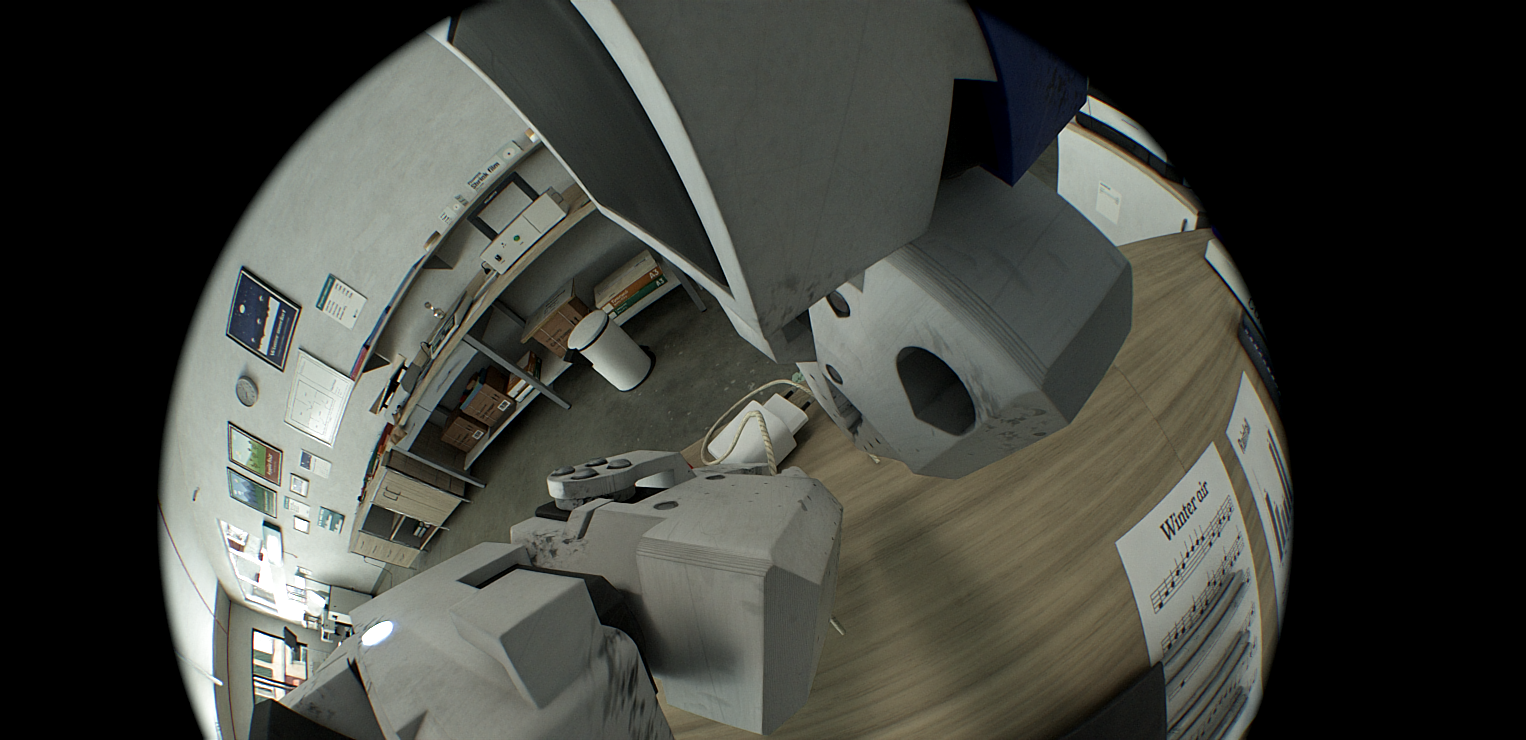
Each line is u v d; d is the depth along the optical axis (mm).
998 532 174
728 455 231
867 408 53
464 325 1256
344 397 1501
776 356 67
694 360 1667
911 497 207
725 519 51
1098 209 335
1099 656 116
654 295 1685
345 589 3299
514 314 1798
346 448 1844
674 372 1702
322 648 3861
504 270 1226
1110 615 119
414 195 785
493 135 747
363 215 639
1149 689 71
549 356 2034
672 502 62
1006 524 173
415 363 1707
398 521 2179
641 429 1667
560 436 2000
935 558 189
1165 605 91
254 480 1138
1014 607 157
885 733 168
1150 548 109
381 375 1610
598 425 1845
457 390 2108
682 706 55
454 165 782
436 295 1424
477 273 1452
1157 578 100
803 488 65
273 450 1199
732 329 1627
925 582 188
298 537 2080
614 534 55
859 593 204
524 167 1026
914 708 166
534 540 62
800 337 66
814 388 100
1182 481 95
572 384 2153
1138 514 120
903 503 208
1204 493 76
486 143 771
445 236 1029
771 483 69
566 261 1684
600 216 1503
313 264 587
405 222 891
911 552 197
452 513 2568
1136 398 130
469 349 1398
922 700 166
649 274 1617
